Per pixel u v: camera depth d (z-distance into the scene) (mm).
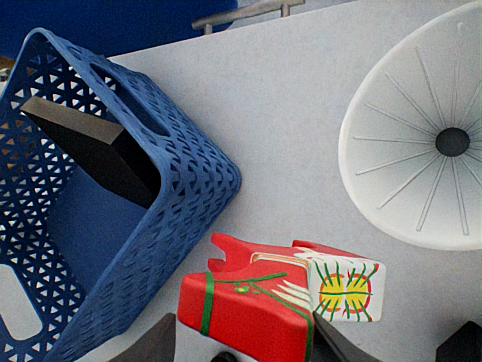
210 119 336
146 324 378
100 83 262
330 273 146
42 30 275
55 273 411
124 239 384
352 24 271
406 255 253
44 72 315
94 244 408
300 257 147
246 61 317
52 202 438
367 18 266
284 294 103
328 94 280
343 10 274
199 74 343
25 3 438
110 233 395
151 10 460
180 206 247
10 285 509
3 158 349
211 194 279
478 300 232
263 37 308
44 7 446
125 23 487
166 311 364
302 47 291
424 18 247
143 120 369
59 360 299
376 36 262
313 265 142
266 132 307
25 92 316
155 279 336
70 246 430
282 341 86
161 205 221
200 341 343
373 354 264
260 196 310
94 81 253
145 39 536
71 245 429
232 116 324
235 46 322
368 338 266
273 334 90
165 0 442
